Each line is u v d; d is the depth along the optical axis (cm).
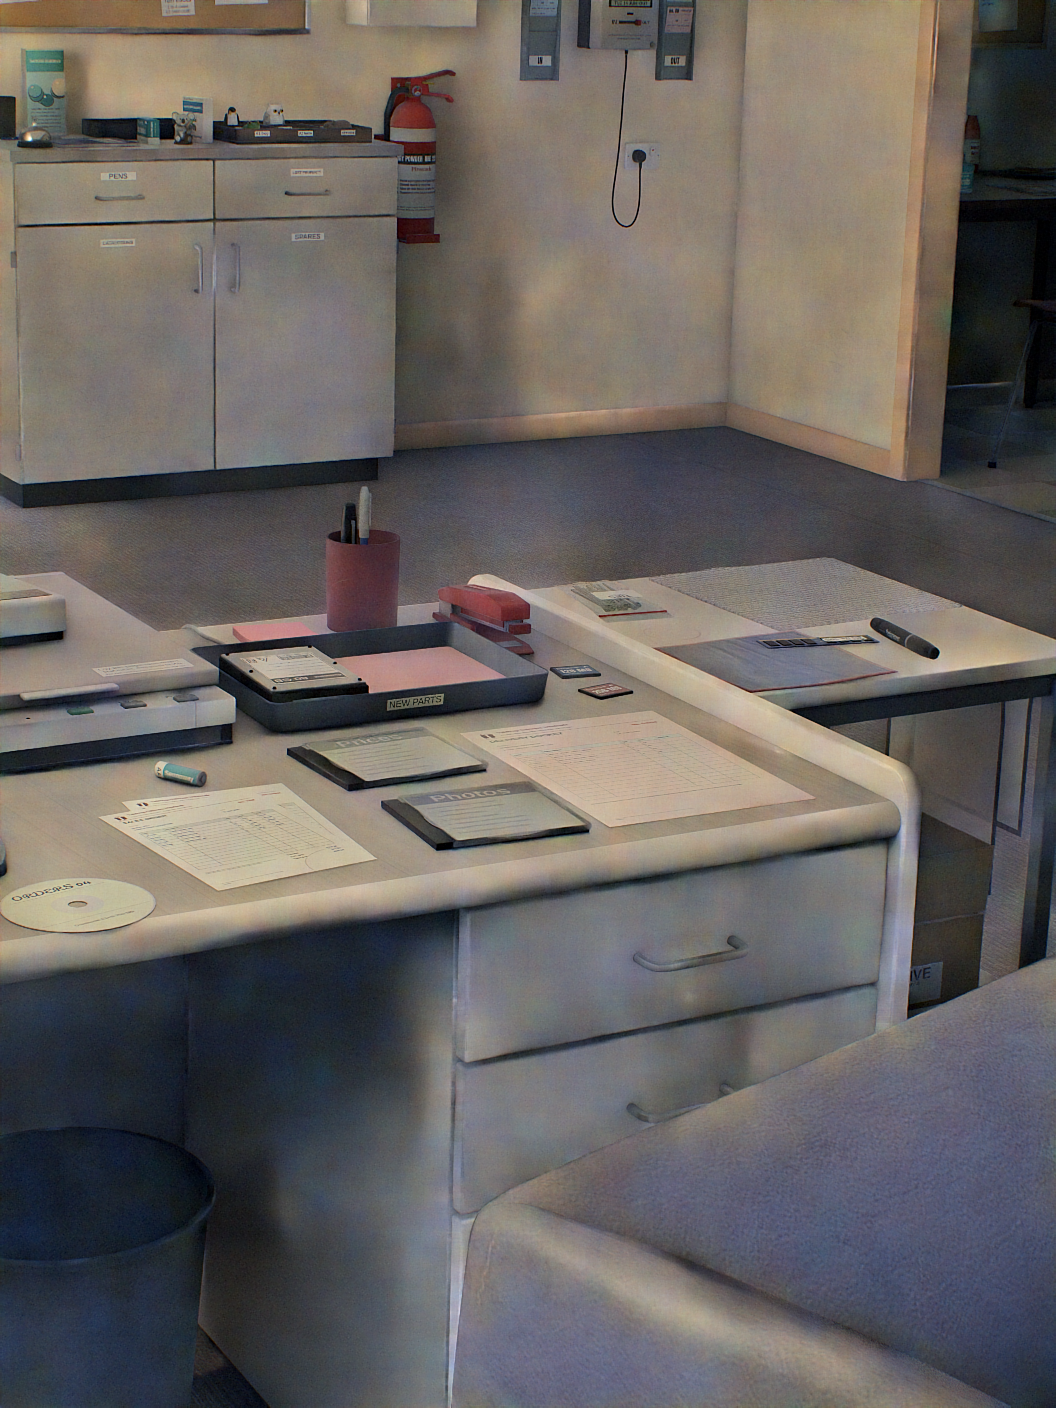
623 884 230.7
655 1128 172.3
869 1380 143.7
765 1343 147.8
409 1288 241.4
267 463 699.9
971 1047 188.7
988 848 301.4
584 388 790.7
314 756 247.6
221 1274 282.2
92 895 213.4
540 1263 158.3
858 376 757.6
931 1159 178.2
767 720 259.0
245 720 260.7
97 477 678.0
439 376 766.3
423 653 283.5
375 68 732.3
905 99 725.1
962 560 653.1
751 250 796.5
